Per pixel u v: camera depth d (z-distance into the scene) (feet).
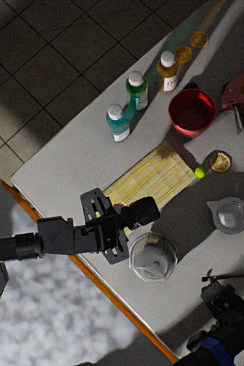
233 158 4.466
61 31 7.700
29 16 7.786
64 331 4.416
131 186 4.430
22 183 4.507
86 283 4.497
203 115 4.523
